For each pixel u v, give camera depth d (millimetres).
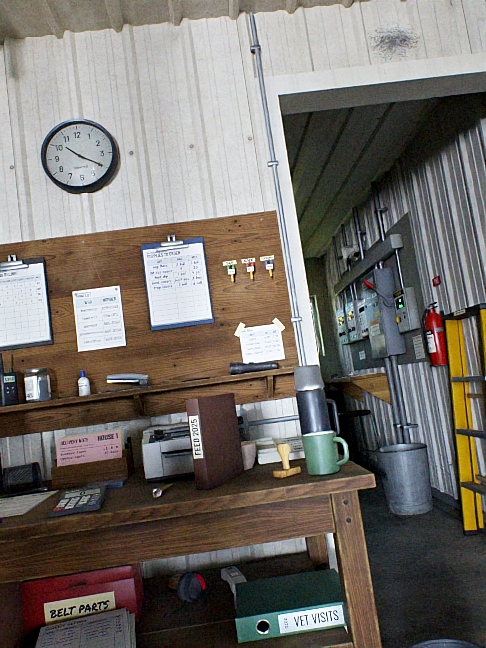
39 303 1924
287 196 2026
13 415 1892
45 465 1897
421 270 3637
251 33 2121
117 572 1462
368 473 1196
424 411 3925
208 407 1319
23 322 1914
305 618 1263
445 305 3345
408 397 4225
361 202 4683
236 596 1409
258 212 2002
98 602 1449
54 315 1936
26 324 1914
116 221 2020
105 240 1972
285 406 1962
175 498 1216
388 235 4084
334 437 1258
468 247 2953
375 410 5185
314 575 1489
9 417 1891
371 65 2096
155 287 1944
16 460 1911
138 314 1946
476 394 2924
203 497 1183
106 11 2009
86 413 1901
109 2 1940
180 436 1499
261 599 1361
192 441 1283
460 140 2857
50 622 1433
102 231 2014
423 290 3586
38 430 1889
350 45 2129
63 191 2023
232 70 2098
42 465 1912
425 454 3596
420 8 2156
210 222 1992
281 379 1935
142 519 1162
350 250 4735
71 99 2049
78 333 1929
